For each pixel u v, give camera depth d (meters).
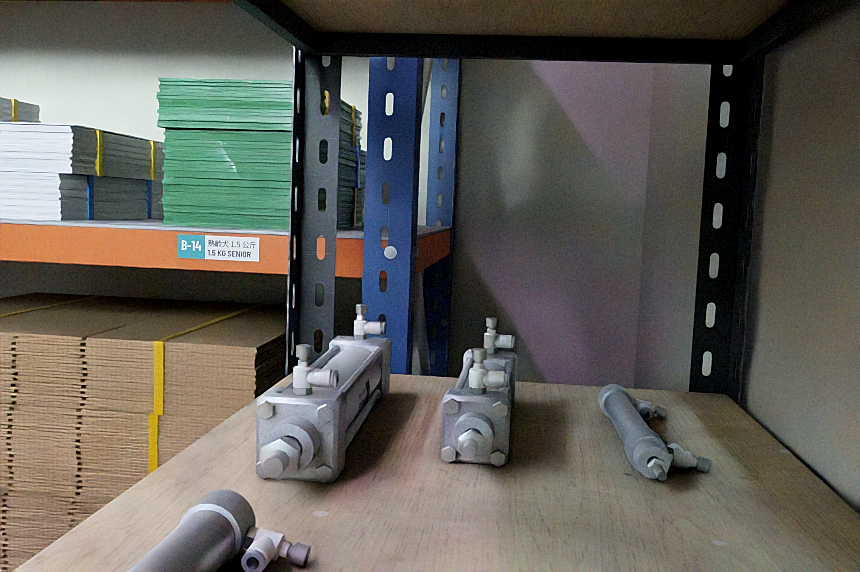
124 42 1.598
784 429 0.686
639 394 0.803
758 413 0.761
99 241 0.979
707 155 0.804
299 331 0.865
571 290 1.547
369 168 0.932
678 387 1.135
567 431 0.658
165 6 1.583
